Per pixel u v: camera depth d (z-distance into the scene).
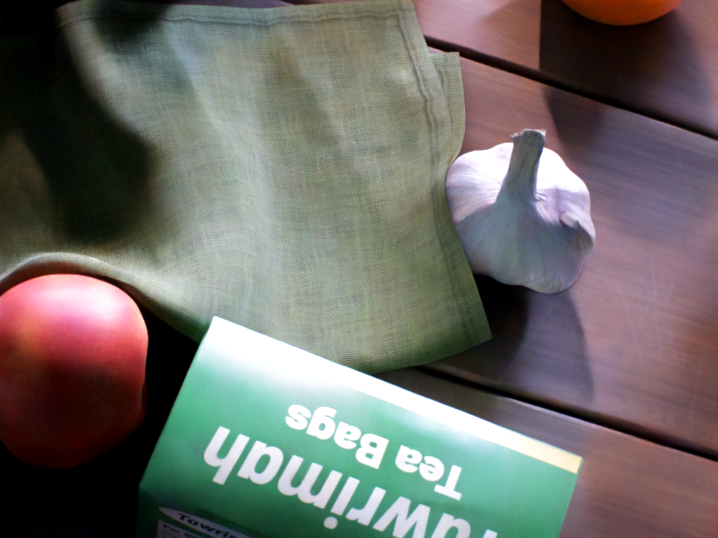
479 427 0.582
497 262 0.659
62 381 0.575
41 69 0.686
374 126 0.705
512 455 0.580
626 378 0.676
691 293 0.696
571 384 0.672
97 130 0.663
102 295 0.593
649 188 0.715
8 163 0.671
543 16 0.746
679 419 0.671
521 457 0.580
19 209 0.665
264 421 0.573
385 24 0.731
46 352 0.575
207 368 0.579
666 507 0.654
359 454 0.573
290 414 0.575
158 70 0.678
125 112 0.662
